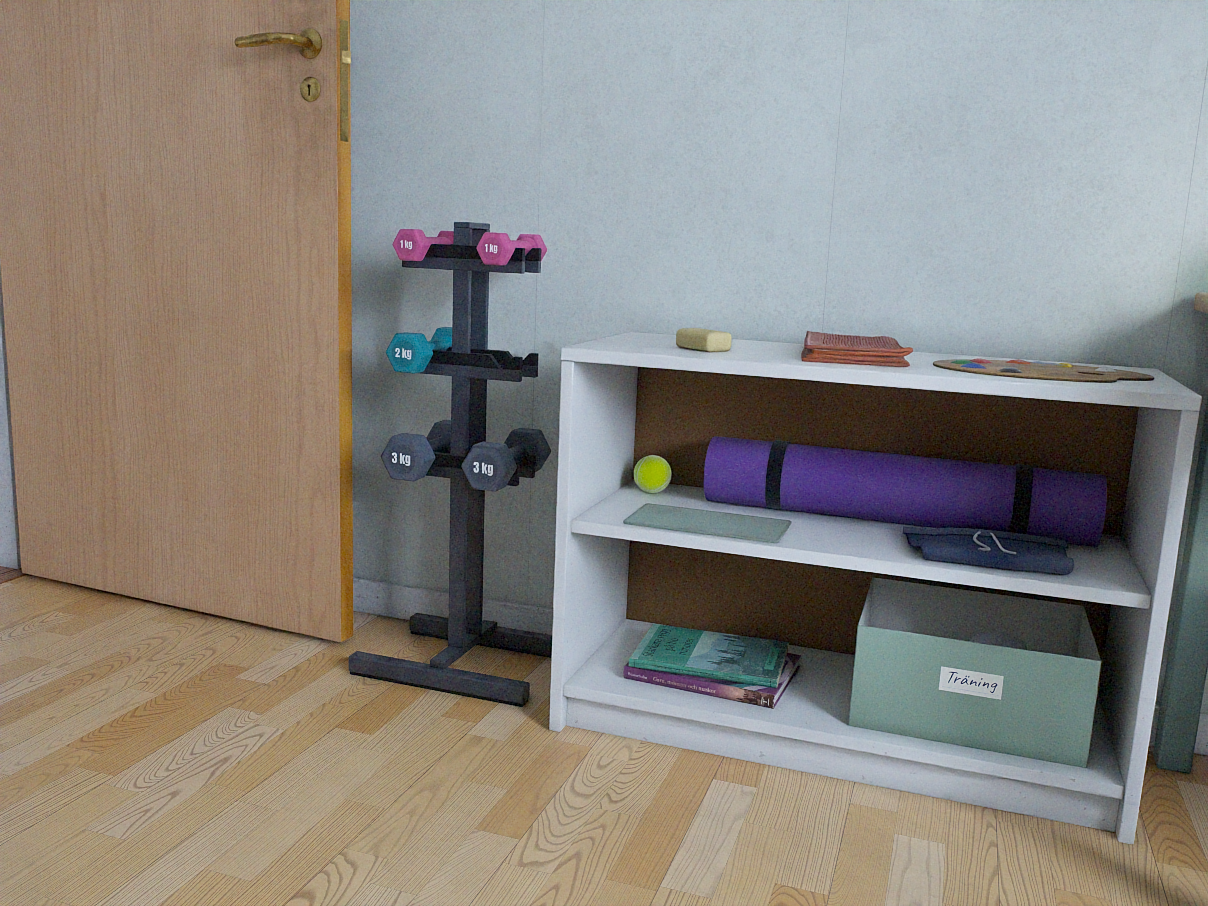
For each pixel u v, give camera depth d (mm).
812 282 1808
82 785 1490
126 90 1997
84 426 2183
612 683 1712
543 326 1981
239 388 2009
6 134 2135
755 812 1494
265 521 2038
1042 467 1721
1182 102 1588
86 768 1537
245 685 1836
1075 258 1671
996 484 1626
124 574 2209
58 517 2257
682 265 1876
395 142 2014
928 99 1700
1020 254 1696
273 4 1841
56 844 1348
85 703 1742
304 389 1950
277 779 1528
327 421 1942
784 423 1845
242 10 1868
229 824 1409
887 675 1562
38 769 1528
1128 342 1667
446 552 2131
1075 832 1476
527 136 1928
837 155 1760
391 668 1865
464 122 1962
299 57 1838
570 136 1902
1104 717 1663
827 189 1774
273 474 2011
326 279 1892
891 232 1753
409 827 1420
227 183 1942
